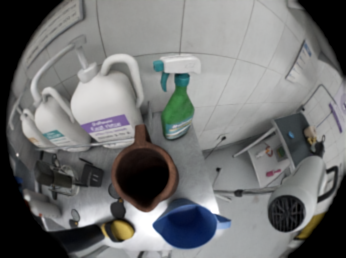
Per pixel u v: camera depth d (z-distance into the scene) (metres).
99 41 0.151
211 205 0.250
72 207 0.163
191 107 0.283
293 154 0.405
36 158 0.164
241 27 0.176
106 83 0.157
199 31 0.195
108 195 0.237
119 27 0.143
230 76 0.344
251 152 0.947
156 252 0.408
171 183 0.136
